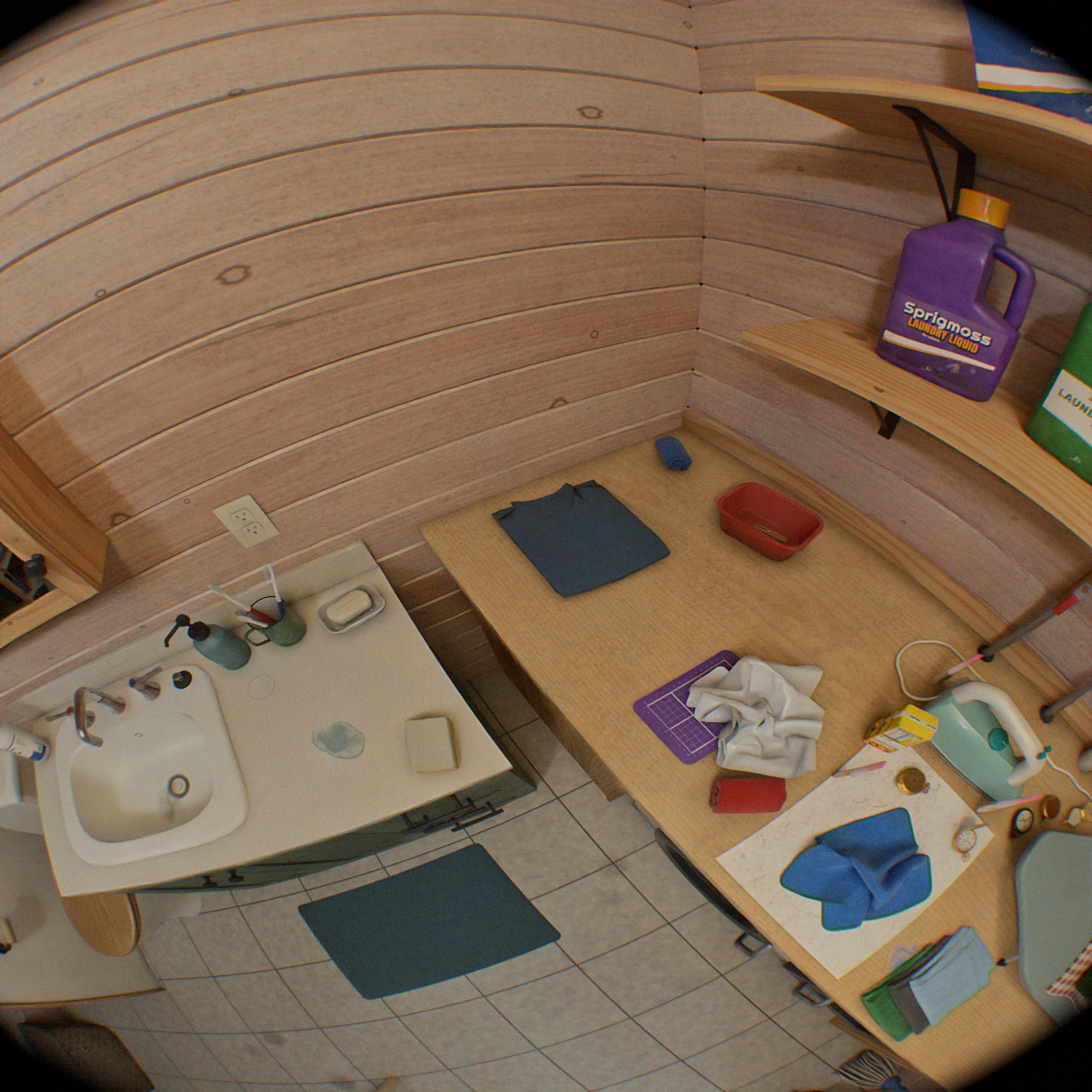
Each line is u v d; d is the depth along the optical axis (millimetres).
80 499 503
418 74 280
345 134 327
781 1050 414
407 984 777
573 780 1300
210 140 256
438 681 734
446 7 183
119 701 688
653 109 416
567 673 660
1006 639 512
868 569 726
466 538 873
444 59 268
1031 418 306
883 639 624
